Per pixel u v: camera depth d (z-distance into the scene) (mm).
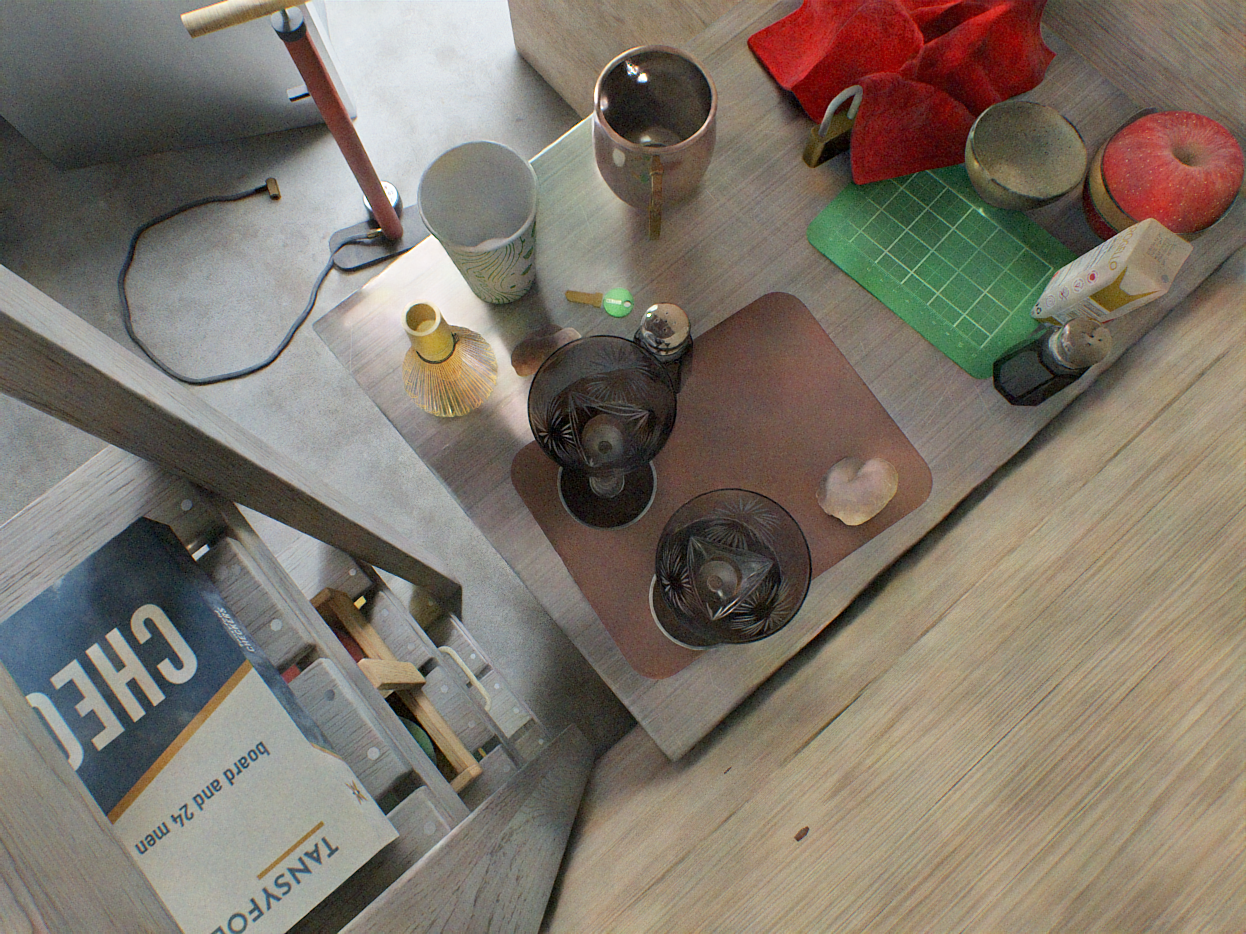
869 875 217
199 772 539
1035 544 390
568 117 1781
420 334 545
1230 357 418
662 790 603
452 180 590
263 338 1672
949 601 421
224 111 1688
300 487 775
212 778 538
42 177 1757
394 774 581
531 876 488
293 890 523
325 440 1623
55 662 555
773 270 665
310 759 540
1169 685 184
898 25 657
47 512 625
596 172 685
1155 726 174
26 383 441
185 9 1445
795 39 707
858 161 666
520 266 606
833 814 279
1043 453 608
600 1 1402
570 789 875
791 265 666
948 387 642
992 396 640
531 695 1512
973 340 647
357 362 650
